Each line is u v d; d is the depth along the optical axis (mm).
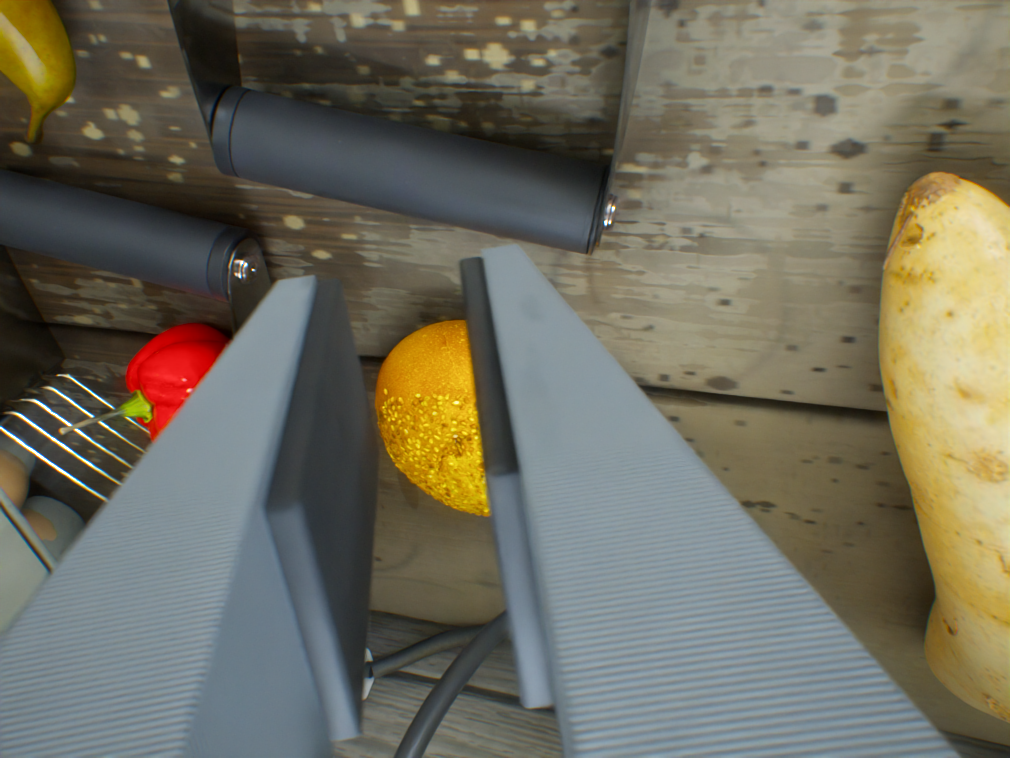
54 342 378
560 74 242
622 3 226
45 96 267
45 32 258
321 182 252
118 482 366
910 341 221
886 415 290
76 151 308
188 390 314
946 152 228
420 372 295
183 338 332
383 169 246
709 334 283
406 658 447
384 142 246
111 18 271
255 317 72
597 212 240
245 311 302
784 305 269
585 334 61
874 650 361
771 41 222
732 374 291
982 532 227
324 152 248
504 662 462
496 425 54
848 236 249
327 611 54
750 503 327
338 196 255
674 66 232
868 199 241
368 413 83
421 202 248
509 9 235
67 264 347
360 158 247
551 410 53
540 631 56
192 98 281
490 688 455
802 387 287
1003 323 209
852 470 304
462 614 432
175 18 224
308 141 248
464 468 301
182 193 307
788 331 274
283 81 267
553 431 51
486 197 244
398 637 480
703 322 281
